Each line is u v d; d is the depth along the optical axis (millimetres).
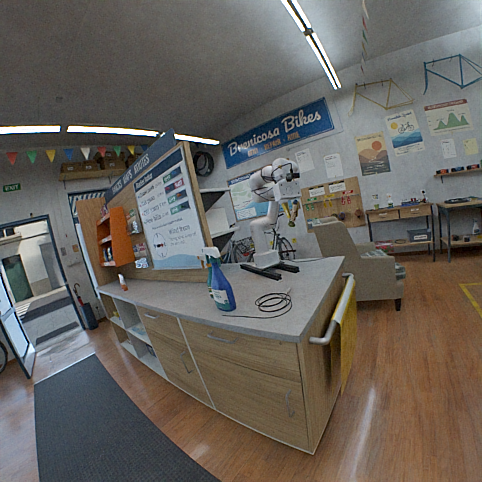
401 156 2583
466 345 946
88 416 1186
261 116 3840
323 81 2898
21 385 1545
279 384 688
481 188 1914
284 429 757
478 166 1801
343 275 1069
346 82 2682
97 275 2093
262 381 743
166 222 1396
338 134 3095
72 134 2729
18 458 709
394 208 2556
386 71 2234
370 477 539
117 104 2491
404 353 1177
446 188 2272
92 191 3514
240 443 917
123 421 1151
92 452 866
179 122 3712
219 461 819
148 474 750
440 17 1210
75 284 3061
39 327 3580
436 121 2066
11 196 2275
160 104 2893
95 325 3086
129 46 1538
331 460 688
